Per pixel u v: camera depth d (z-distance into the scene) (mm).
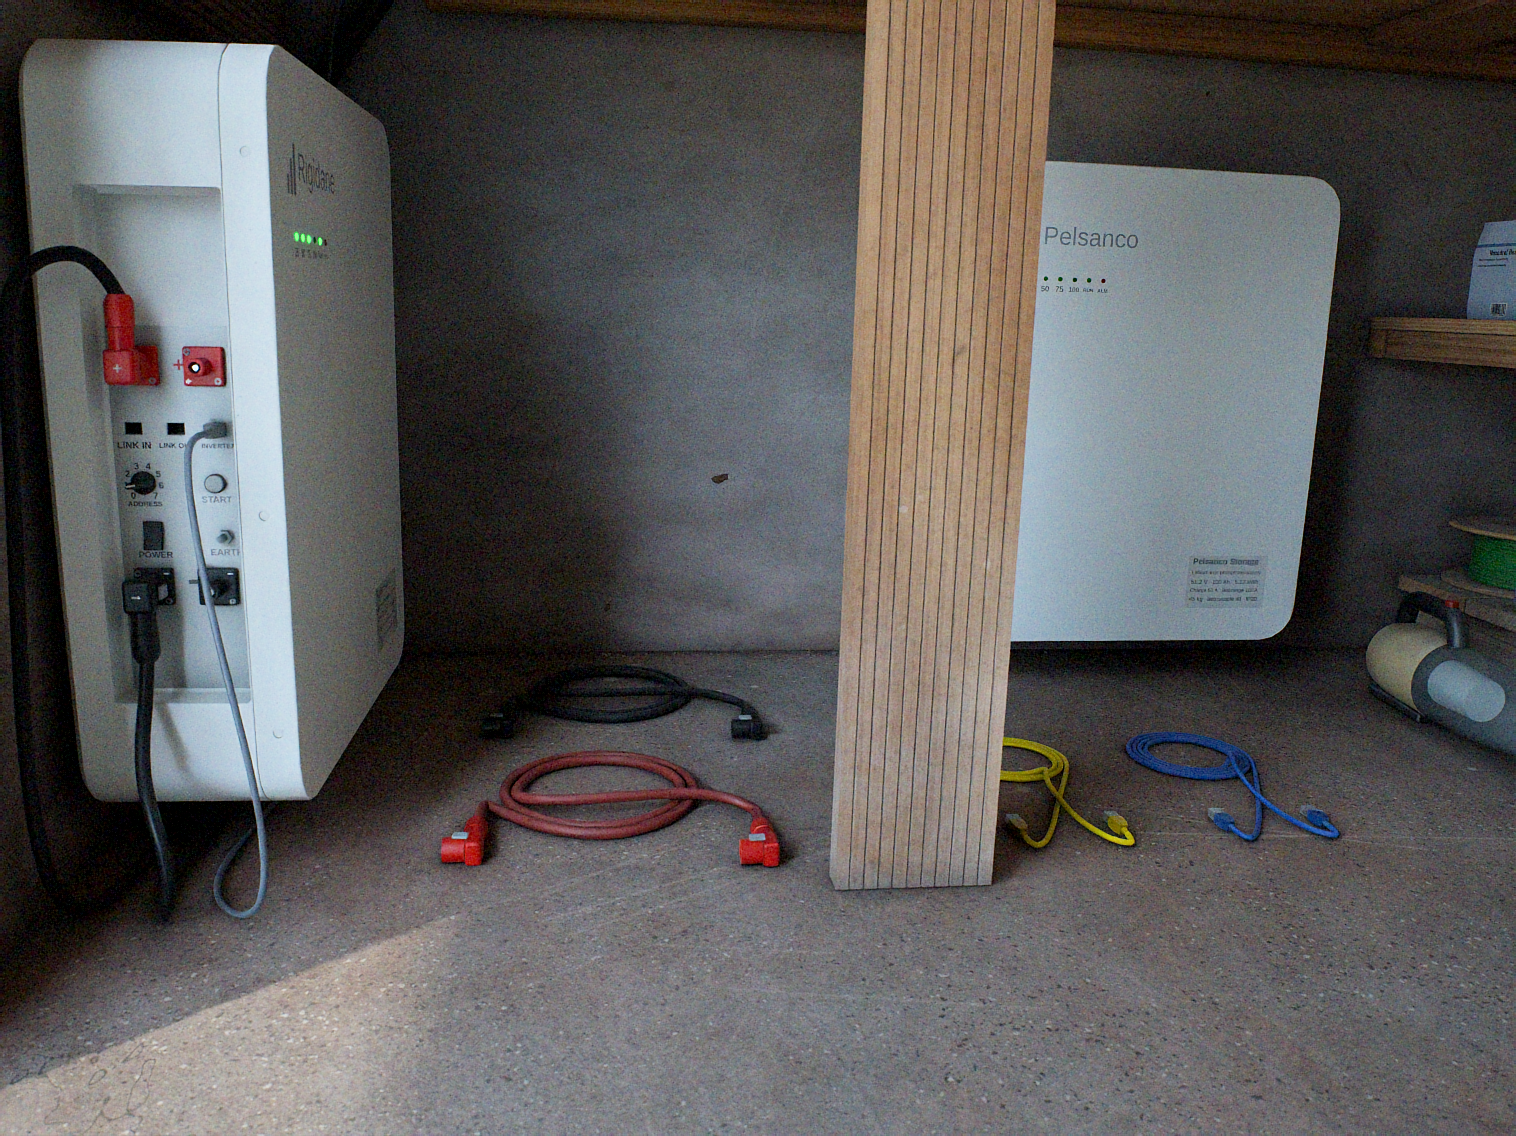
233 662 935
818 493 1647
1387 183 1644
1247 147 1611
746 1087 737
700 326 1580
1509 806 1201
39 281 830
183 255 866
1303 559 1752
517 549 1616
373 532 1203
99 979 825
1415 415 1724
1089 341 1438
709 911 955
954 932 933
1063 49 1556
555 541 1620
